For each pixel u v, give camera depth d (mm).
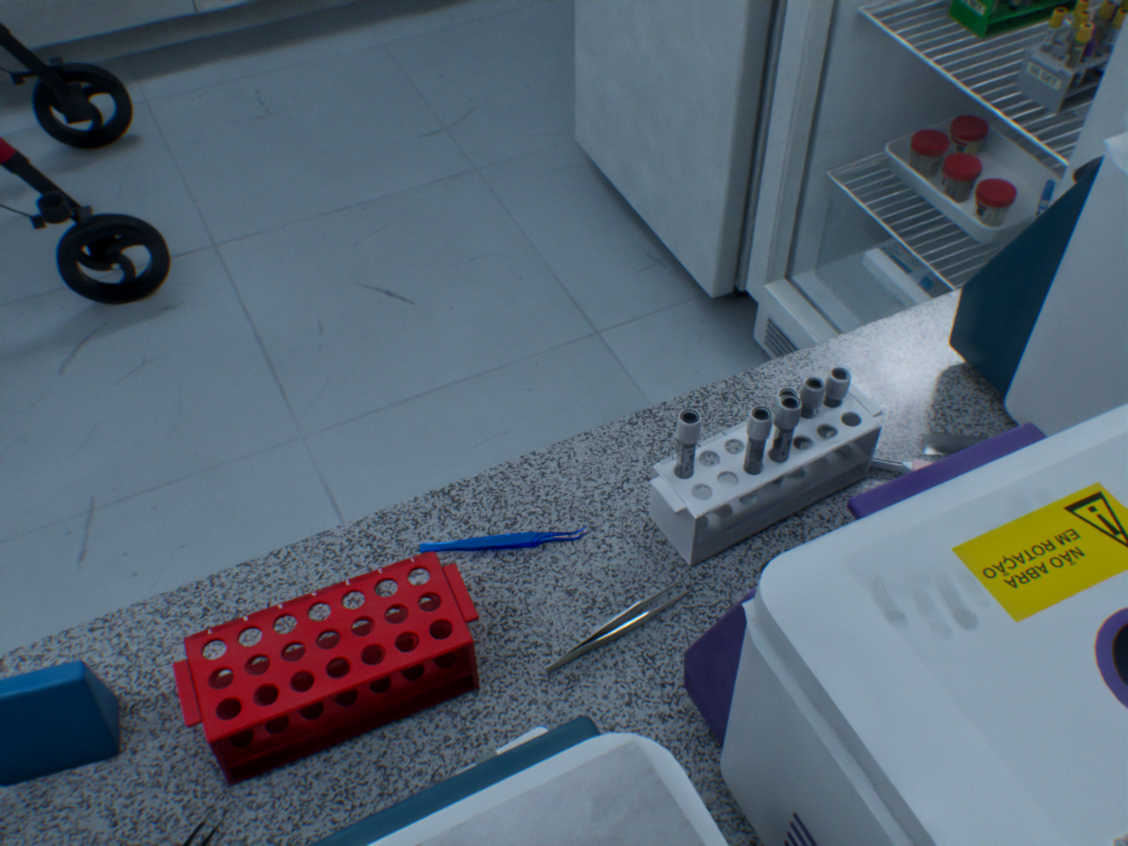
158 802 696
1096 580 535
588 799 482
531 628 774
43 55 2863
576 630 773
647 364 2206
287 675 687
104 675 754
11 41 2416
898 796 485
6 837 684
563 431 2092
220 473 2030
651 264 2404
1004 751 479
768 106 1961
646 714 732
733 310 2307
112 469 2038
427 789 570
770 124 1843
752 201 2108
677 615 781
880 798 508
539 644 766
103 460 2052
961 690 498
